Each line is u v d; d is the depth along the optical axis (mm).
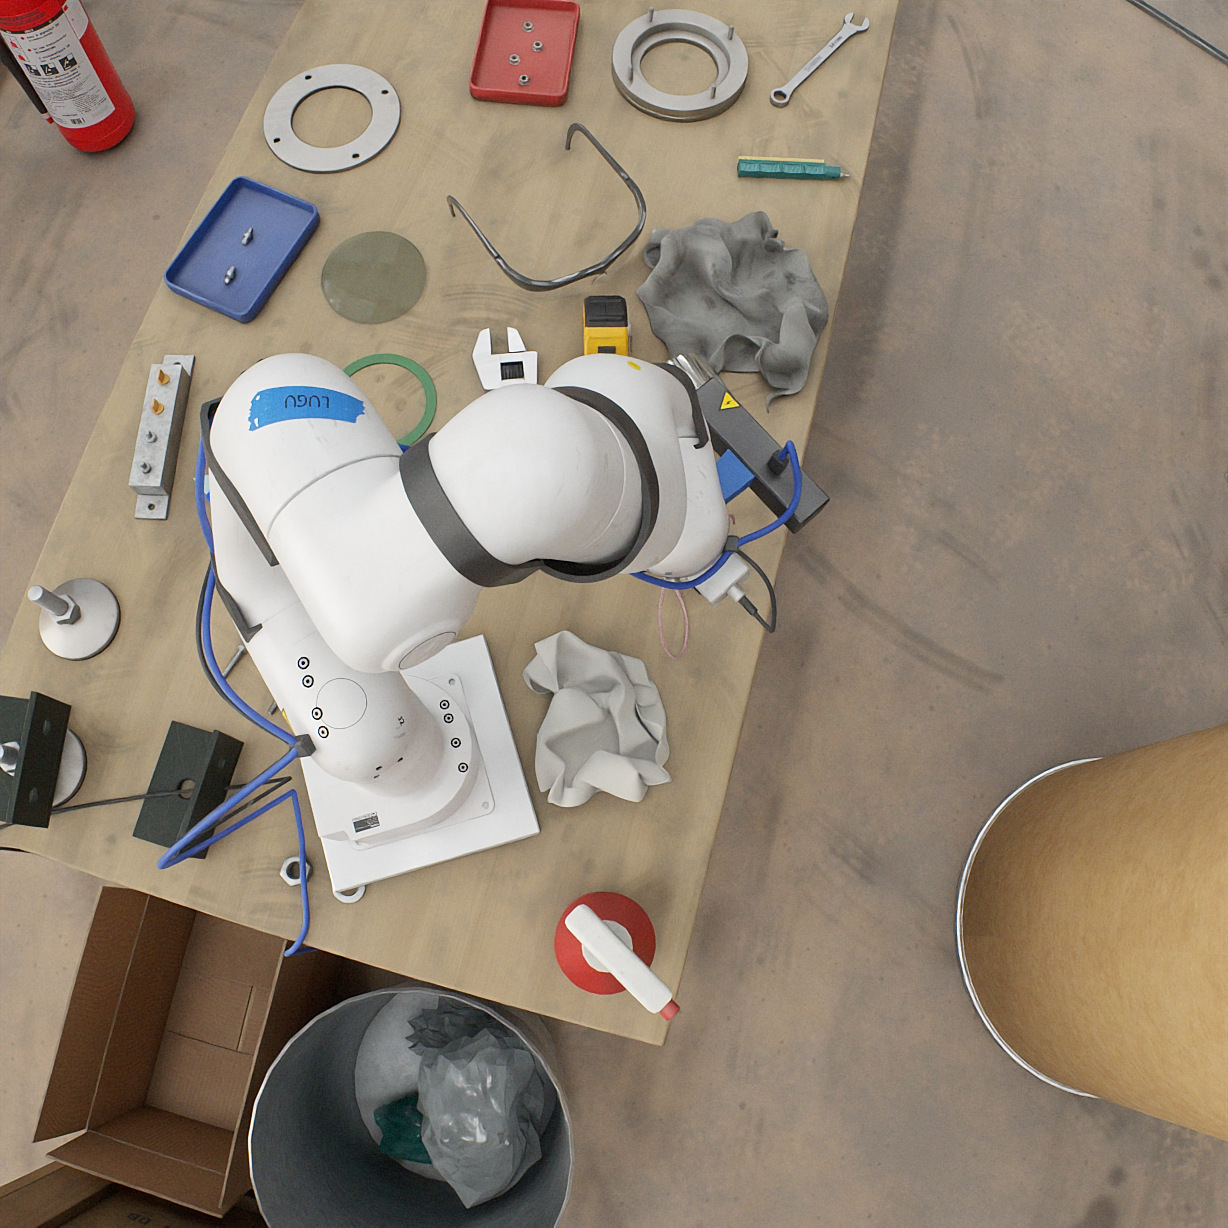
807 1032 1596
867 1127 1558
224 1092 1530
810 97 1137
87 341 1882
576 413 453
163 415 970
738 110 1128
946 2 2190
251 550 603
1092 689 1765
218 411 498
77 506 974
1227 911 934
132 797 895
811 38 1163
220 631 945
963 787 1711
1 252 1932
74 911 1603
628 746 902
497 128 1109
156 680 931
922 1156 1547
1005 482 1866
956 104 2105
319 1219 1163
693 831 912
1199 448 1903
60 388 1854
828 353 1924
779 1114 1560
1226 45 2209
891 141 2069
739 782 1701
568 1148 1107
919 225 2013
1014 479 1868
